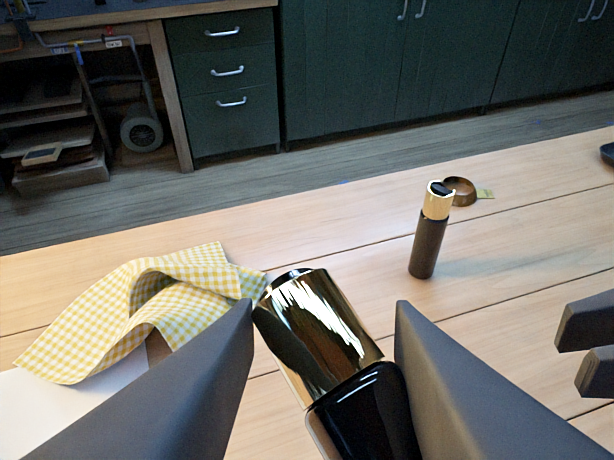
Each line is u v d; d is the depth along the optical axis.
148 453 0.066
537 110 2.680
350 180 2.177
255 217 0.626
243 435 0.404
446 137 2.463
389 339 0.477
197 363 0.095
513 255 0.567
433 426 0.090
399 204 0.644
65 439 0.069
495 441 0.069
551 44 2.434
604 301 0.116
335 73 2.130
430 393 0.092
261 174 2.221
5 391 0.437
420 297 0.519
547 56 2.480
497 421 0.074
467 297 0.518
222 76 1.967
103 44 1.738
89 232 1.918
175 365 0.094
